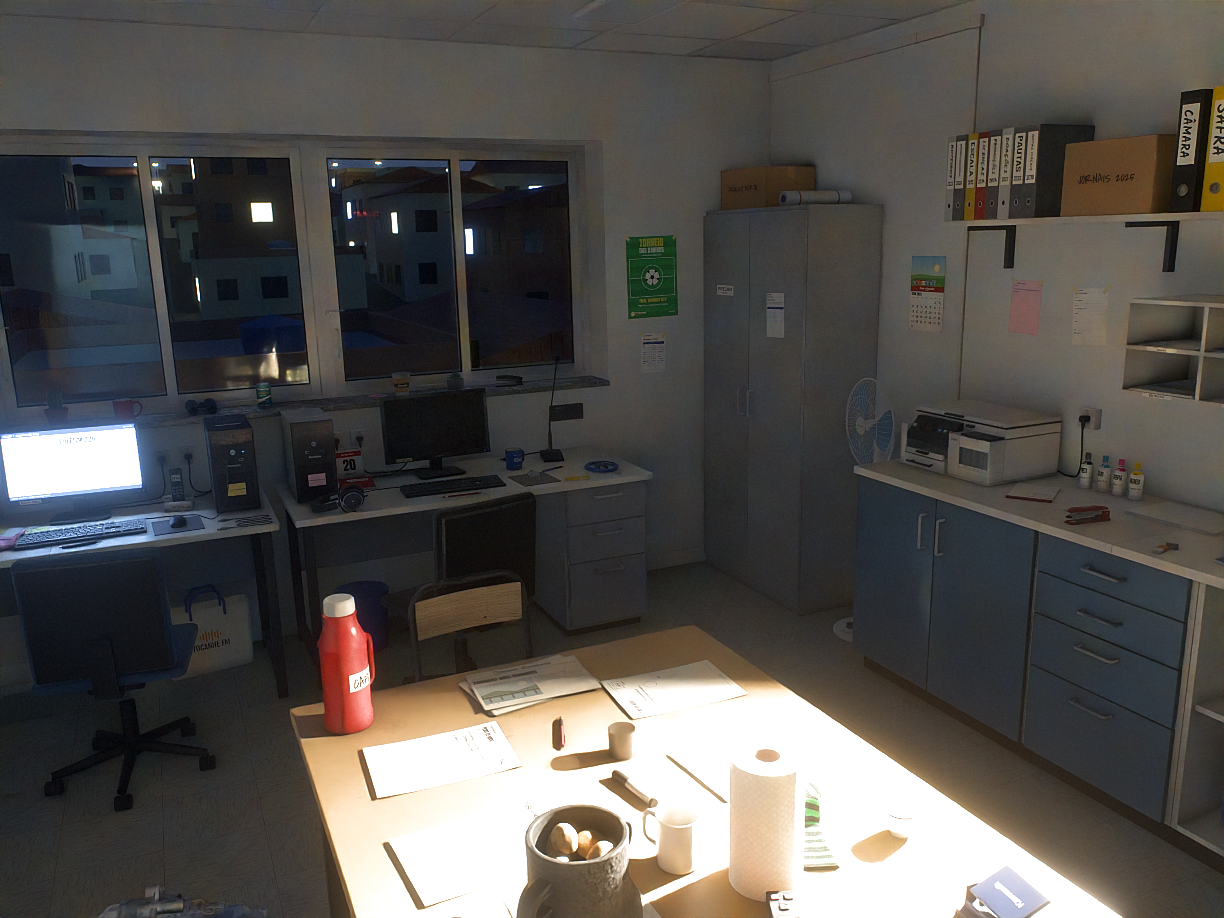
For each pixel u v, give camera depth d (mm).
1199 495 3294
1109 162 3162
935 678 3709
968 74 3986
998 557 3351
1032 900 1488
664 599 5039
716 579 5313
